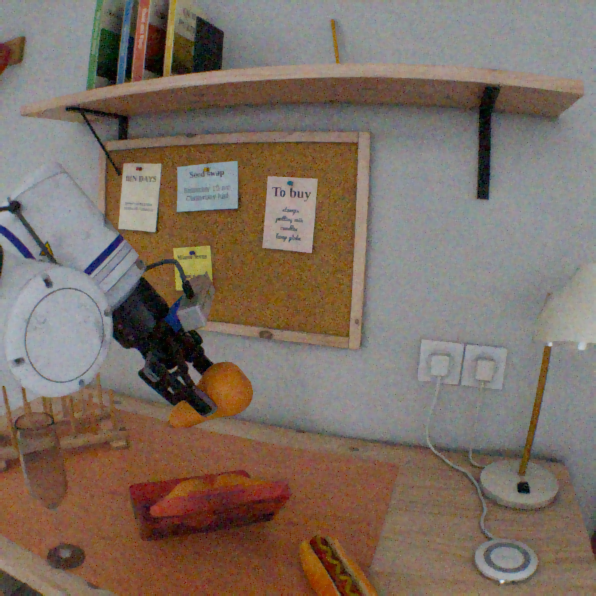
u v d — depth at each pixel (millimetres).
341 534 686
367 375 982
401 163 883
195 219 1015
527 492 734
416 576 589
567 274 828
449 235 883
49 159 1119
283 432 1018
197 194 999
